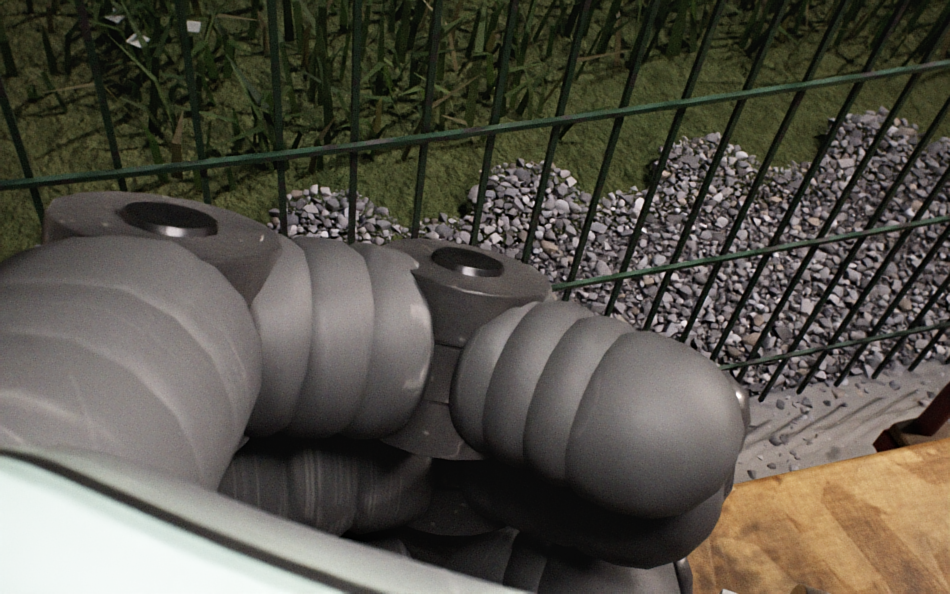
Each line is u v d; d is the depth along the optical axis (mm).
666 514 69
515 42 1658
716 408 67
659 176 854
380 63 1518
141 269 55
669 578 94
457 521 90
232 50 1515
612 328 70
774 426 1289
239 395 56
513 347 70
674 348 69
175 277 57
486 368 70
